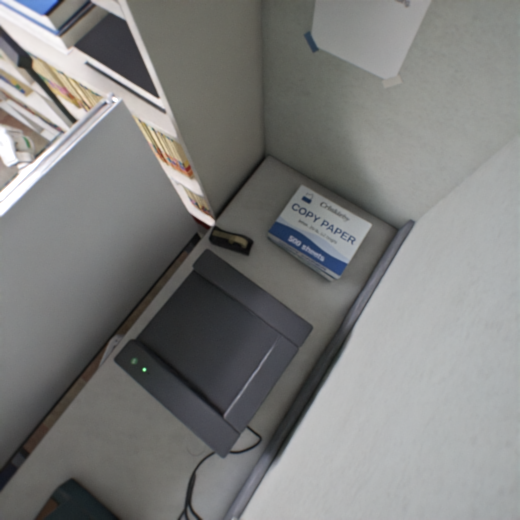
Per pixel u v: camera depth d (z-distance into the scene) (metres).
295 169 1.183
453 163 0.736
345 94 0.756
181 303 0.830
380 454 0.352
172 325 0.813
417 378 0.380
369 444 0.390
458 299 0.407
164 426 0.926
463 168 0.731
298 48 0.728
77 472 0.894
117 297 1.021
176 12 0.511
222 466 0.893
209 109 0.740
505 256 0.364
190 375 0.775
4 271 0.599
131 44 0.754
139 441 0.916
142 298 1.221
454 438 0.261
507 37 0.484
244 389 0.733
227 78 0.731
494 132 0.618
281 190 1.158
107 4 0.462
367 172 0.948
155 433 0.921
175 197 0.971
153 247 1.033
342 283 1.048
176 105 0.635
